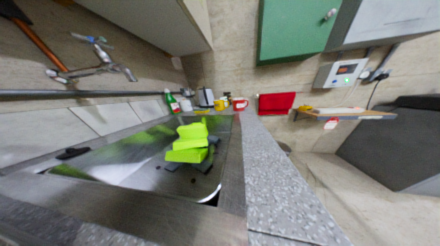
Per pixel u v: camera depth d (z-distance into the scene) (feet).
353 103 2.386
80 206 0.329
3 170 0.566
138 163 1.004
